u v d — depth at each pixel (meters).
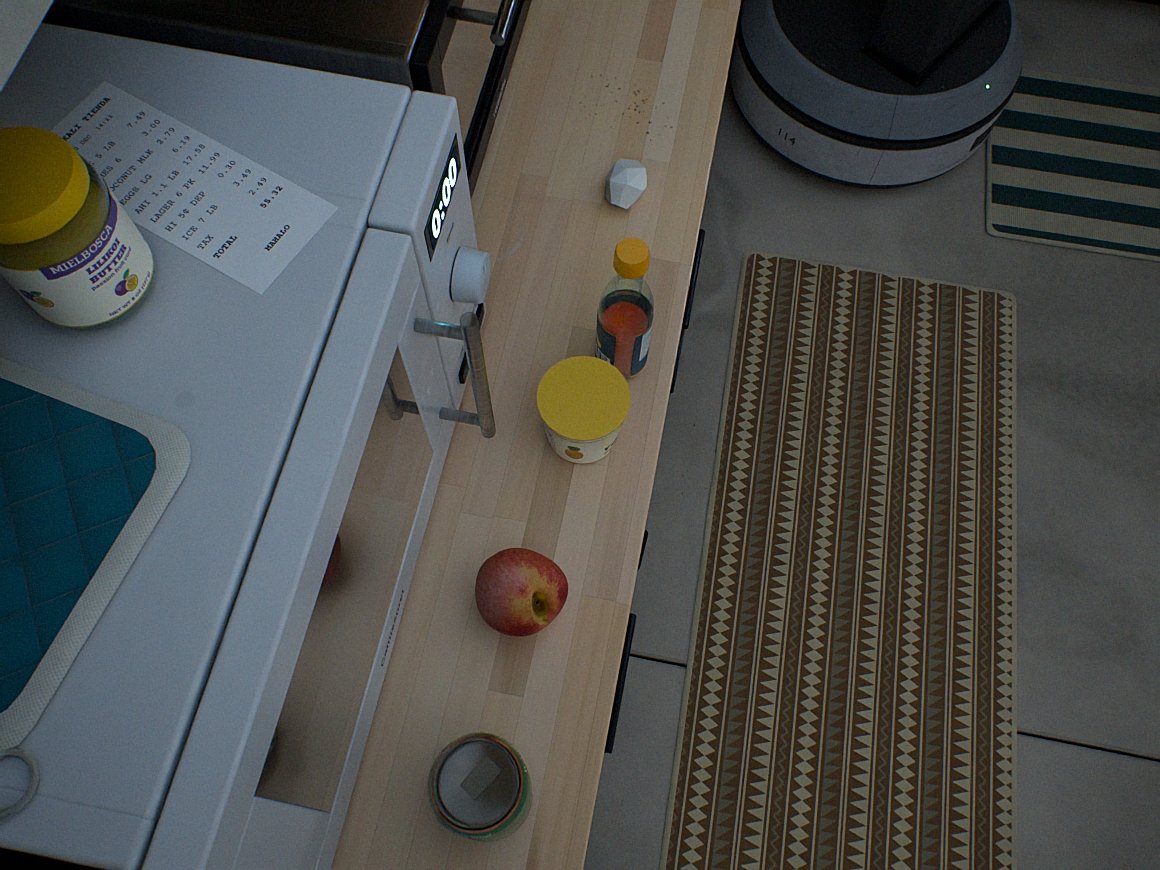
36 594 0.485
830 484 1.831
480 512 0.821
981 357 1.953
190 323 0.561
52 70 0.633
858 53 1.926
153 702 0.475
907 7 1.795
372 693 0.717
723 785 1.608
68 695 0.475
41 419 0.524
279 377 0.548
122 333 0.557
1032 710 1.678
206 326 0.560
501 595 0.724
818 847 1.574
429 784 0.627
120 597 0.495
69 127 0.614
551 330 0.894
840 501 1.818
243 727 0.473
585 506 0.826
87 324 0.544
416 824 0.721
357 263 0.583
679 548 1.776
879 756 1.635
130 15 0.710
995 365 1.947
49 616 0.481
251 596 0.500
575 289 0.913
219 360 0.552
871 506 1.816
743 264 2.025
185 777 0.463
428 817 0.723
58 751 0.464
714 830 1.580
